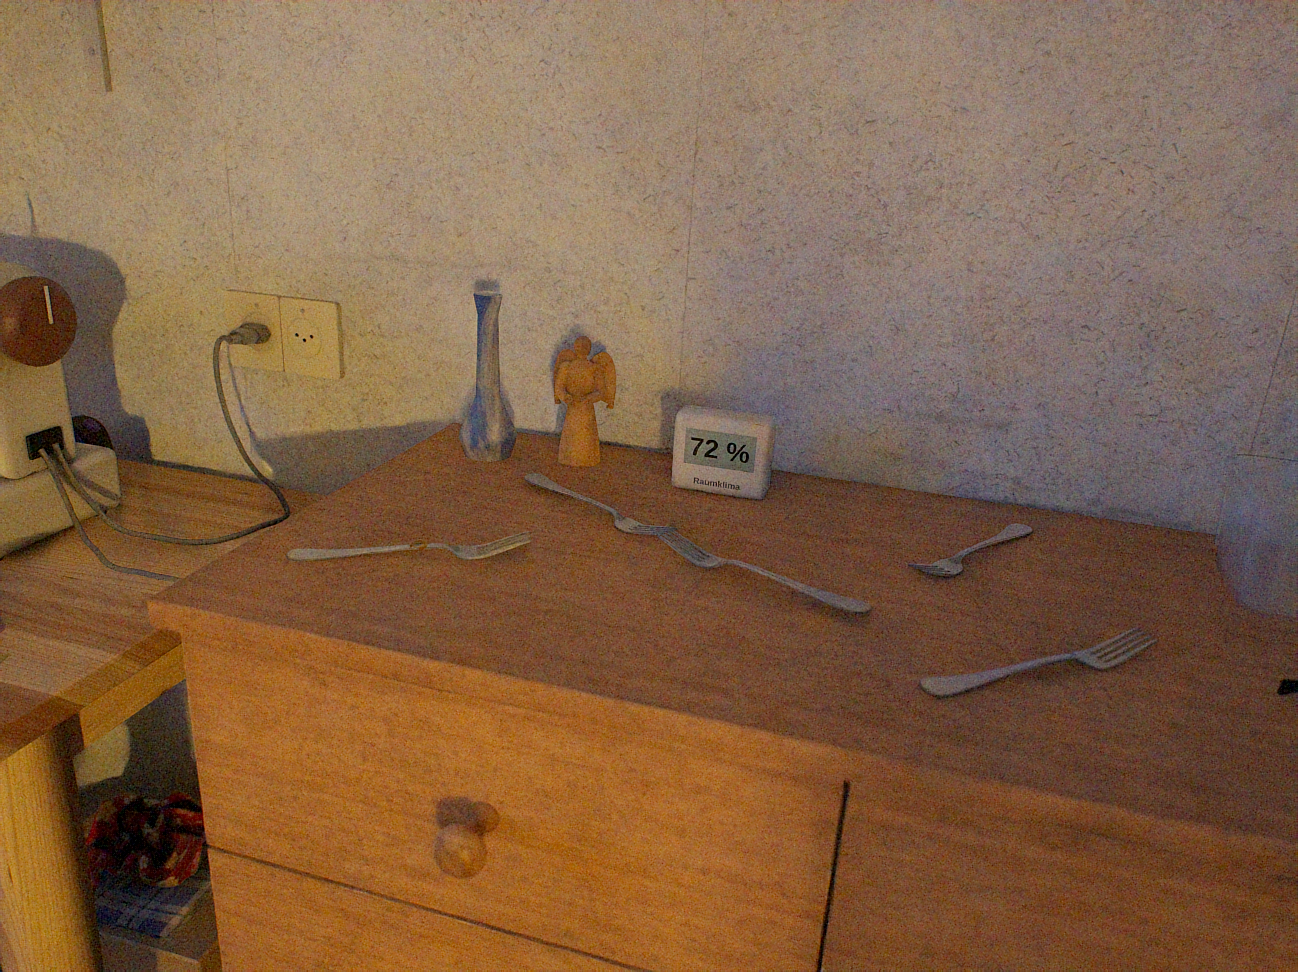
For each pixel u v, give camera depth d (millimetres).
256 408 1185
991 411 940
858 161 902
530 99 970
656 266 988
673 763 606
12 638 827
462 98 990
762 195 936
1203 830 512
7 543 945
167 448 1244
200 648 690
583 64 945
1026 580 783
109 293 1192
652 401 1036
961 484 970
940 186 889
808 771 569
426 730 655
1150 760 563
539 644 648
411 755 666
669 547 805
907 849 578
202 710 710
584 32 935
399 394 1121
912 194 898
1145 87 820
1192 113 816
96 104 1113
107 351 1222
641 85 936
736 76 909
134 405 1237
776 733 569
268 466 1207
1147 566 822
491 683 614
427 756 662
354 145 1039
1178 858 531
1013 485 956
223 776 726
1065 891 557
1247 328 855
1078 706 613
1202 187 831
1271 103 799
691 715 581
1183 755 570
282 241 1101
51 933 836
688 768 604
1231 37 792
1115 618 729
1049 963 575
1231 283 848
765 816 599
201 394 1202
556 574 747
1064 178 859
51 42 1104
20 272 941
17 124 1152
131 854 1193
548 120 972
